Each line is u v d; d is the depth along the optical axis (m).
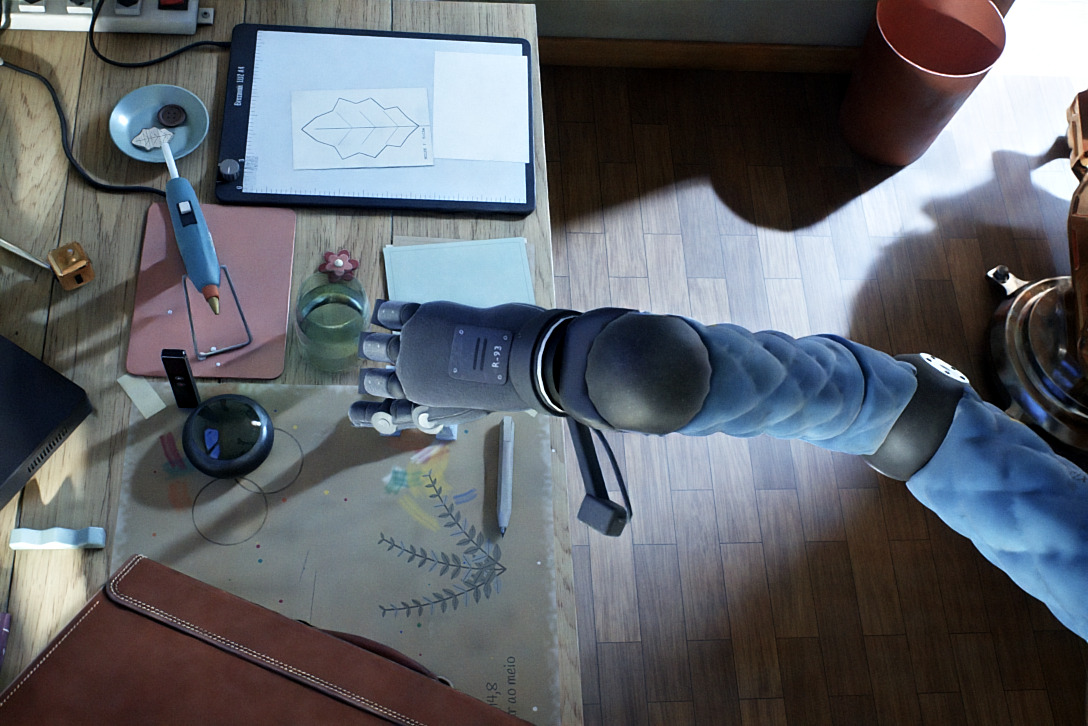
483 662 1.130
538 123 1.412
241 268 1.282
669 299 2.208
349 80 1.399
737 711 1.891
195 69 1.394
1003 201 2.389
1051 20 2.620
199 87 1.383
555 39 2.358
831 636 1.961
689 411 0.707
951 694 1.939
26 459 1.133
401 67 1.415
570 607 1.162
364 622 1.134
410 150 1.363
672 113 2.398
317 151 1.350
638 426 0.707
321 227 1.319
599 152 2.337
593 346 0.722
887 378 0.870
